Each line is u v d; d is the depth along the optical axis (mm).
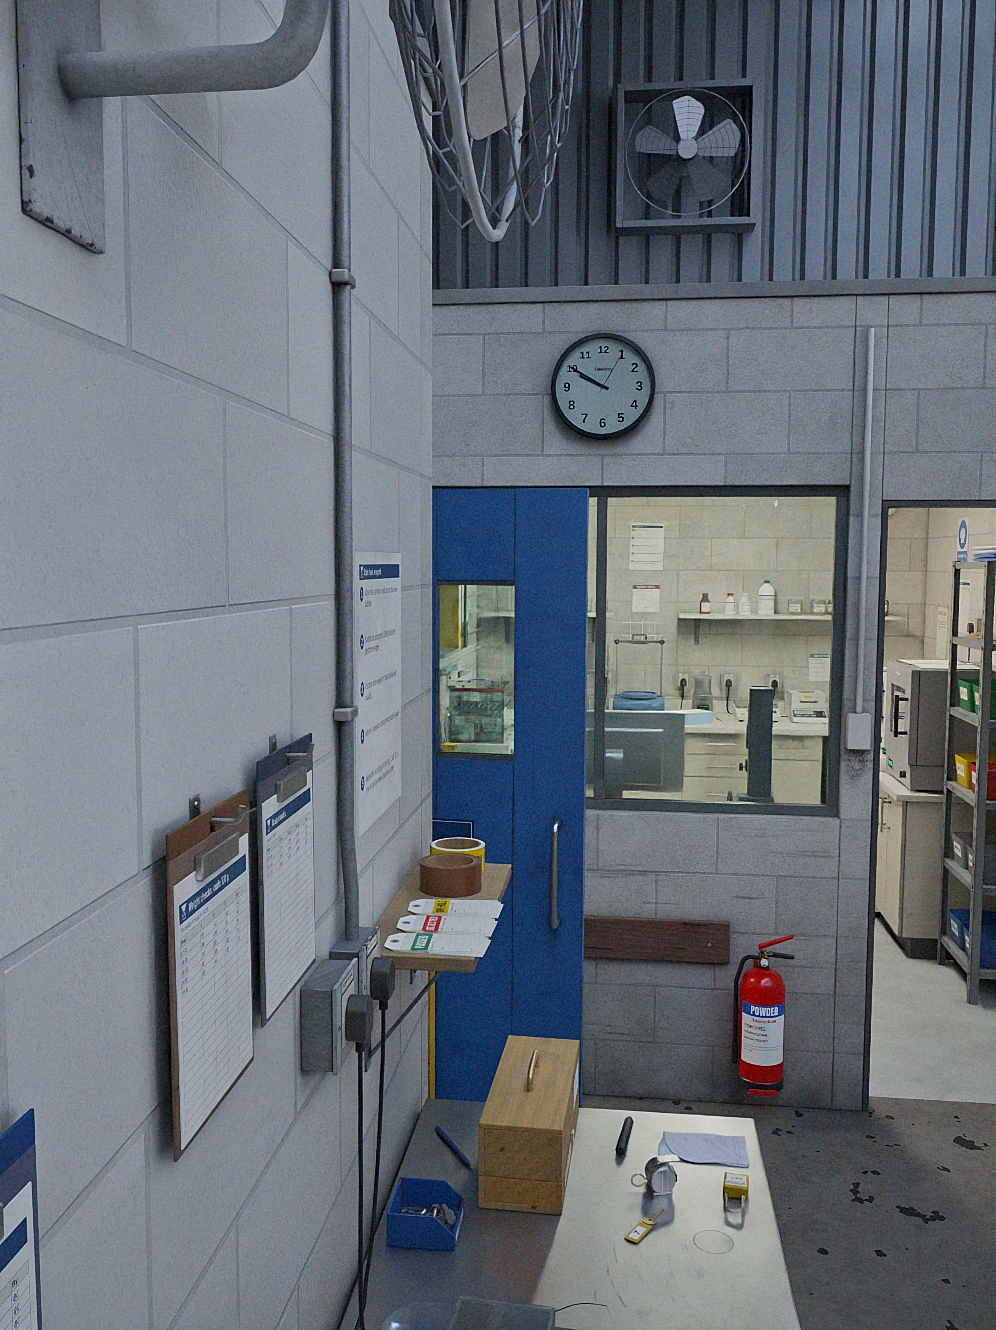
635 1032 3896
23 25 686
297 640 1292
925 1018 4612
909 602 6962
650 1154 1913
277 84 720
